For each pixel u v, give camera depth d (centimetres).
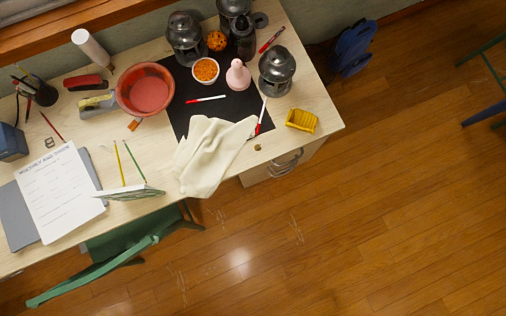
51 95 110.2
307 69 115.6
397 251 170.0
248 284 166.7
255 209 176.1
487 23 203.2
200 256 170.3
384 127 186.9
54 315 163.9
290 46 118.0
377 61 197.4
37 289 167.0
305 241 171.7
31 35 96.3
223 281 167.2
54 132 110.7
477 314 162.3
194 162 104.7
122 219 103.2
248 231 173.2
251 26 101.1
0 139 99.3
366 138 185.4
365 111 189.5
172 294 165.9
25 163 108.1
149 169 107.2
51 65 114.4
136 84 113.7
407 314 162.6
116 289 166.7
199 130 107.9
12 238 99.9
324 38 187.5
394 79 194.3
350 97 191.7
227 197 177.8
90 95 113.9
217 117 111.4
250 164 107.3
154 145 109.2
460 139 184.8
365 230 172.8
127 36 117.0
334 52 177.6
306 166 181.7
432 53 198.4
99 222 103.1
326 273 167.7
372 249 170.4
